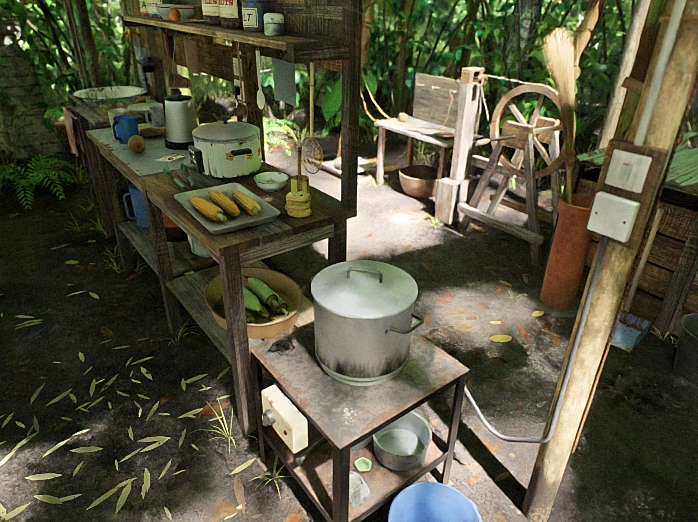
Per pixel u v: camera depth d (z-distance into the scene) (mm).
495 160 3022
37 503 1576
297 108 5738
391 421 1285
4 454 1737
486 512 1577
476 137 3622
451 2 12842
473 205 3260
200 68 2609
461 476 1692
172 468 1699
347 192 1637
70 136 3202
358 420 1251
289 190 1835
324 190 4078
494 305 2622
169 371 2127
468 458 1758
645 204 989
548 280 2572
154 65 3085
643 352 2299
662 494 1645
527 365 2204
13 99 4059
